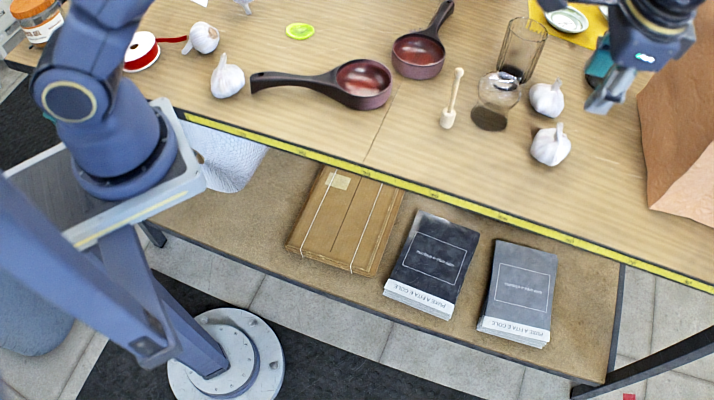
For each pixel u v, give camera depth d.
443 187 0.613
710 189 0.547
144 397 1.266
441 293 1.187
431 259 1.239
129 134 0.440
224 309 1.382
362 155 0.640
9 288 1.037
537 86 0.672
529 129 0.674
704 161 0.492
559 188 0.616
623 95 0.403
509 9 0.848
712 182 0.537
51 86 0.354
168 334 0.427
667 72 0.615
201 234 1.323
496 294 1.185
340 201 1.333
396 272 1.220
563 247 1.313
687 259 0.555
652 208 0.595
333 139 0.655
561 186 0.618
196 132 0.987
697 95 0.507
